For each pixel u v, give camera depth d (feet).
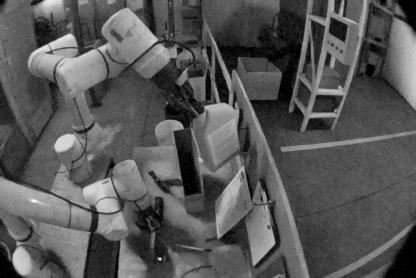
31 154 8.096
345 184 6.844
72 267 2.614
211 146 2.292
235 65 14.545
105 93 12.019
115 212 2.188
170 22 8.621
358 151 8.122
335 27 5.356
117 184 2.502
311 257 4.921
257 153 2.371
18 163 7.007
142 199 2.652
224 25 15.961
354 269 4.161
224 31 16.307
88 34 14.201
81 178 4.047
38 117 8.955
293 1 9.443
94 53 1.736
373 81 14.372
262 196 1.998
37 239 2.318
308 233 5.581
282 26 11.376
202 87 9.919
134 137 9.082
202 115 2.083
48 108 9.973
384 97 12.288
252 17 15.535
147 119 10.016
